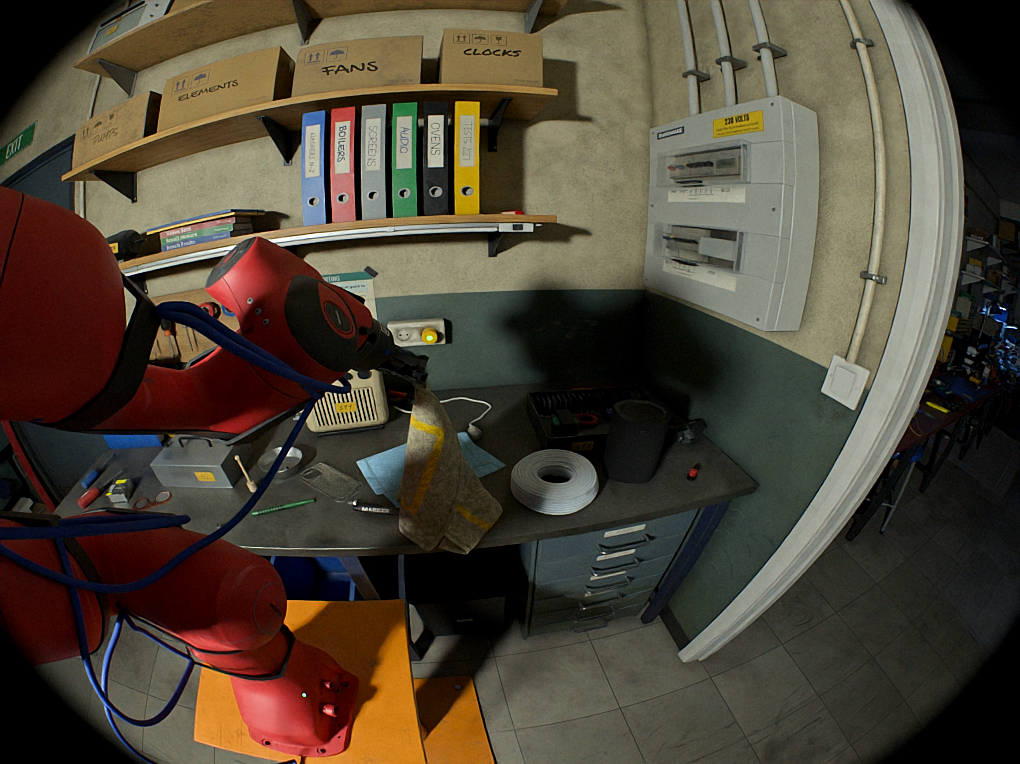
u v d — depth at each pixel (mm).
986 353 1584
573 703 831
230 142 731
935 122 208
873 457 479
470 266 1080
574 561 850
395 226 763
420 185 942
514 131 909
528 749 657
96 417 120
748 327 780
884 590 976
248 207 860
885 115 291
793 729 522
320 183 682
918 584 914
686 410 1056
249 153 782
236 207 850
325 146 653
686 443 938
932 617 696
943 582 842
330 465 844
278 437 944
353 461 864
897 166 322
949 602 712
